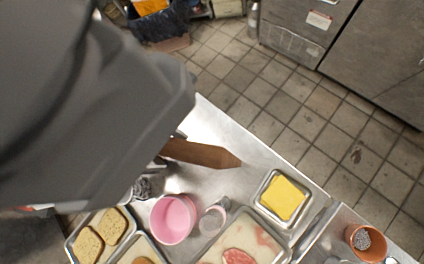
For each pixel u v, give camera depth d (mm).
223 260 375
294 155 1203
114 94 59
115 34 58
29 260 960
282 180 404
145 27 1332
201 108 523
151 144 93
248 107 1391
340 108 1227
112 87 56
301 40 1137
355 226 297
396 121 1109
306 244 338
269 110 1345
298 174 409
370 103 1187
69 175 61
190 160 131
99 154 68
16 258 920
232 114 1403
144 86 69
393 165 1036
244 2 1536
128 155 83
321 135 1201
